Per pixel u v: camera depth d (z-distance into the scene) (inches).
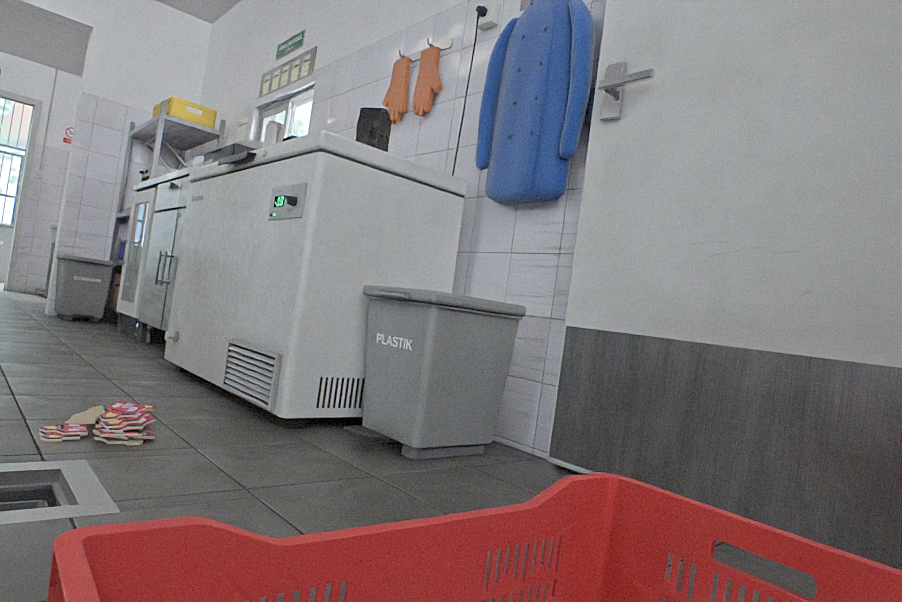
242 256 74.84
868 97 44.82
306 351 63.17
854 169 45.04
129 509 36.19
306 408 63.69
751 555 43.37
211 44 179.64
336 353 65.74
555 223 70.54
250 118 147.31
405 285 71.64
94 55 160.99
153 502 37.92
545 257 71.08
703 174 54.26
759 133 50.83
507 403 72.85
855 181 44.90
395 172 69.57
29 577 26.55
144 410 56.31
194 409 67.47
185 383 83.57
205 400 73.55
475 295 79.32
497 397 64.37
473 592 22.73
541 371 69.50
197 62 179.92
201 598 16.02
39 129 240.01
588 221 63.33
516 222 75.30
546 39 69.58
